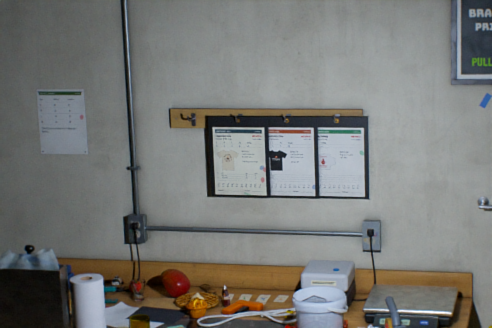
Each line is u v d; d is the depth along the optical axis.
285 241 4.900
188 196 4.960
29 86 5.025
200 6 4.769
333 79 4.704
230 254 4.971
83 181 5.060
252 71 4.776
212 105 4.848
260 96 4.791
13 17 4.974
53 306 4.404
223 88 4.821
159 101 4.899
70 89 4.981
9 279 4.423
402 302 4.533
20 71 5.019
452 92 4.602
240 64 4.782
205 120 4.849
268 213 4.891
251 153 4.784
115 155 4.999
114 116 4.961
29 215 5.157
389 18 4.598
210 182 4.923
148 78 4.889
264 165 4.782
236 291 4.934
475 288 4.750
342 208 4.810
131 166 4.974
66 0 4.901
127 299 4.887
